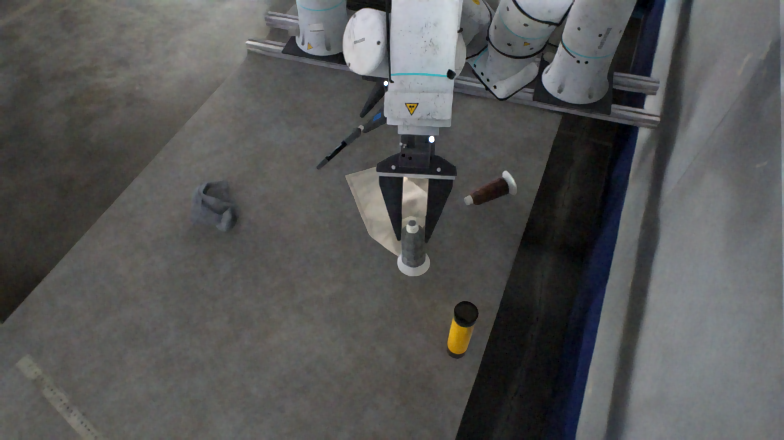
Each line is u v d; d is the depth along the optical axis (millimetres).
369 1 1496
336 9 1295
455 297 995
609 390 1036
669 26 1838
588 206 2103
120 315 982
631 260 1222
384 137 1242
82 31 2831
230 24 2851
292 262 1045
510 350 1758
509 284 1903
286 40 1465
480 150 1214
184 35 2799
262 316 977
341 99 1321
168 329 964
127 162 2273
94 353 939
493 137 1238
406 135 777
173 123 2410
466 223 1094
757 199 670
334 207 1123
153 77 2601
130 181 2210
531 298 1869
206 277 1027
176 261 1049
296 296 1001
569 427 1266
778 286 549
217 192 1111
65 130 2393
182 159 1209
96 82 2585
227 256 1055
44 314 985
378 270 1031
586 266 1844
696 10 1466
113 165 2264
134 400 890
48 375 916
